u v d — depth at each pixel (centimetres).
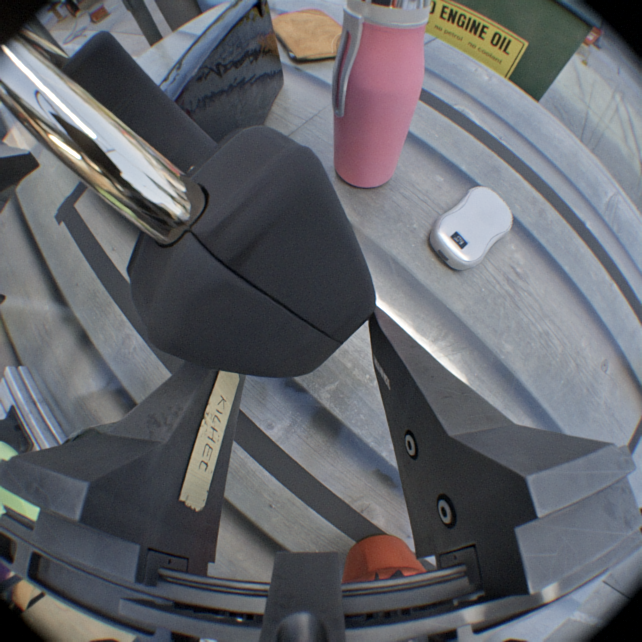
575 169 29.6
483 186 29.8
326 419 28.0
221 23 16.6
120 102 6.6
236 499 27.5
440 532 5.3
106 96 6.1
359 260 5.6
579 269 28.2
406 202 30.0
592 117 109.9
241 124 26.2
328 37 31.6
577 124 109.3
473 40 48.3
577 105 111.1
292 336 5.9
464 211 26.9
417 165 30.4
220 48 17.2
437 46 33.0
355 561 22.4
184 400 6.0
